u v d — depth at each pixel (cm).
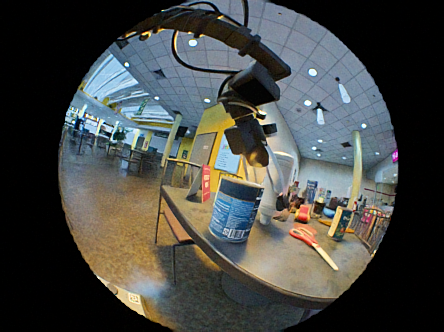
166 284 34.0
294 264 10.7
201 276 55.2
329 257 8.9
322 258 10.1
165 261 57.3
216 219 18.9
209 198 44.2
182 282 42.4
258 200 18.8
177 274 48.8
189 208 28.0
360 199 351.5
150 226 95.2
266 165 22.1
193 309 19.5
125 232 60.7
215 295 37.4
